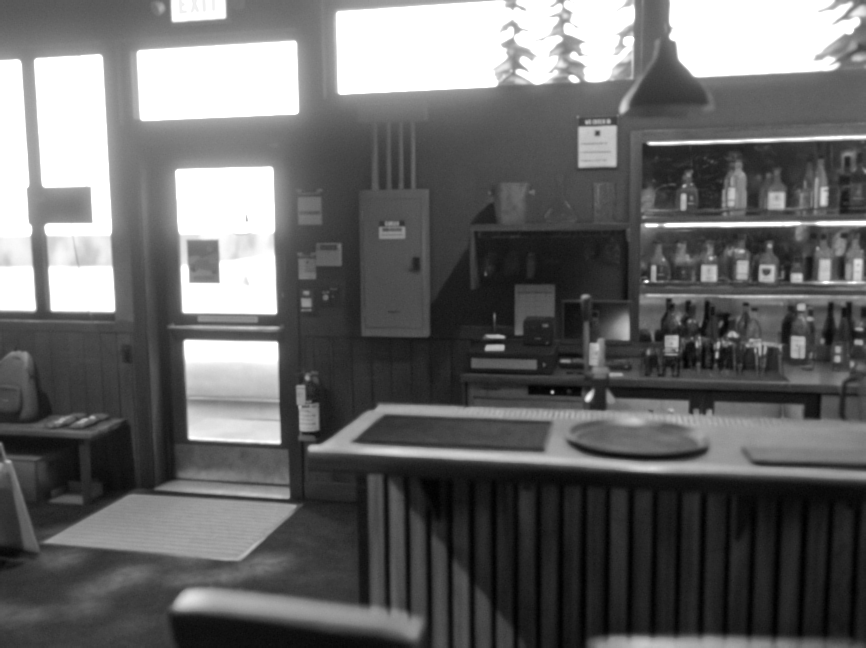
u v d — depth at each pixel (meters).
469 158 4.535
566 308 4.264
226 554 4.112
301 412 4.774
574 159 4.414
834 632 2.129
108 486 5.245
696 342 4.218
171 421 5.312
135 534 4.396
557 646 2.318
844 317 4.065
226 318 5.148
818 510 2.104
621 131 4.346
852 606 2.134
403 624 1.186
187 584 3.786
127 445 5.202
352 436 2.193
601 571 2.244
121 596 3.669
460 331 4.655
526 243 4.519
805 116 4.147
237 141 4.817
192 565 3.999
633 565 2.245
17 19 5.036
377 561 2.383
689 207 4.163
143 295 5.044
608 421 2.268
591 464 1.870
